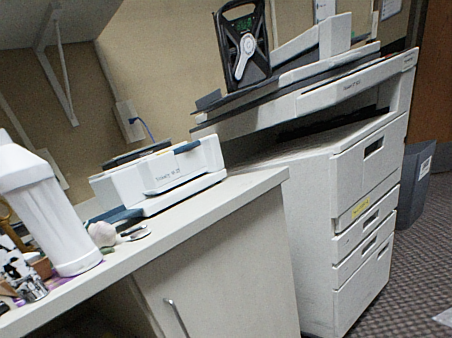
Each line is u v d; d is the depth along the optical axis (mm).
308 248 1065
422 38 2355
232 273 733
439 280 1507
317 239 1014
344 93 747
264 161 1015
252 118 913
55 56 826
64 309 450
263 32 842
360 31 1768
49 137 864
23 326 418
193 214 607
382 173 1056
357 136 859
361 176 949
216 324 747
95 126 938
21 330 417
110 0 709
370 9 1764
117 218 679
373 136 924
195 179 833
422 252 1764
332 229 962
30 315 420
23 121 816
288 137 1303
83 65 875
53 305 437
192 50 1089
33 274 432
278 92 814
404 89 979
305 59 904
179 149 755
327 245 1000
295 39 890
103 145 969
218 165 808
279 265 870
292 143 1155
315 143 967
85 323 996
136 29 945
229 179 842
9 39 717
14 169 392
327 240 988
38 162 411
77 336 931
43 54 801
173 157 752
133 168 749
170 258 588
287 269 907
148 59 993
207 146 787
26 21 672
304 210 980
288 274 920
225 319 767
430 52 2336
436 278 1527
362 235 1099
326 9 1511
